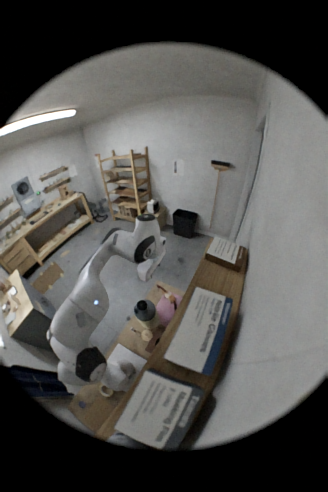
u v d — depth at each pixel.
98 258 0.405
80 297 0.273
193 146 1.843
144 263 0.577
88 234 3.007
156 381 0.190
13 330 0.601
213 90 0.964
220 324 0.292
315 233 0.123
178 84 0.886
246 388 0.121
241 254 0.504
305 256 0.138
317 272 0.103
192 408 0.145
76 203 3.119
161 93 1.169
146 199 3.032
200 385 0.231
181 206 2.724
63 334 0.214
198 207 2.554
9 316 0.677
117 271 2.226
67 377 0.221
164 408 0.147
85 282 0.310
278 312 0.162
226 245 0.543
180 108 1.476
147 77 0.697
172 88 1.005
